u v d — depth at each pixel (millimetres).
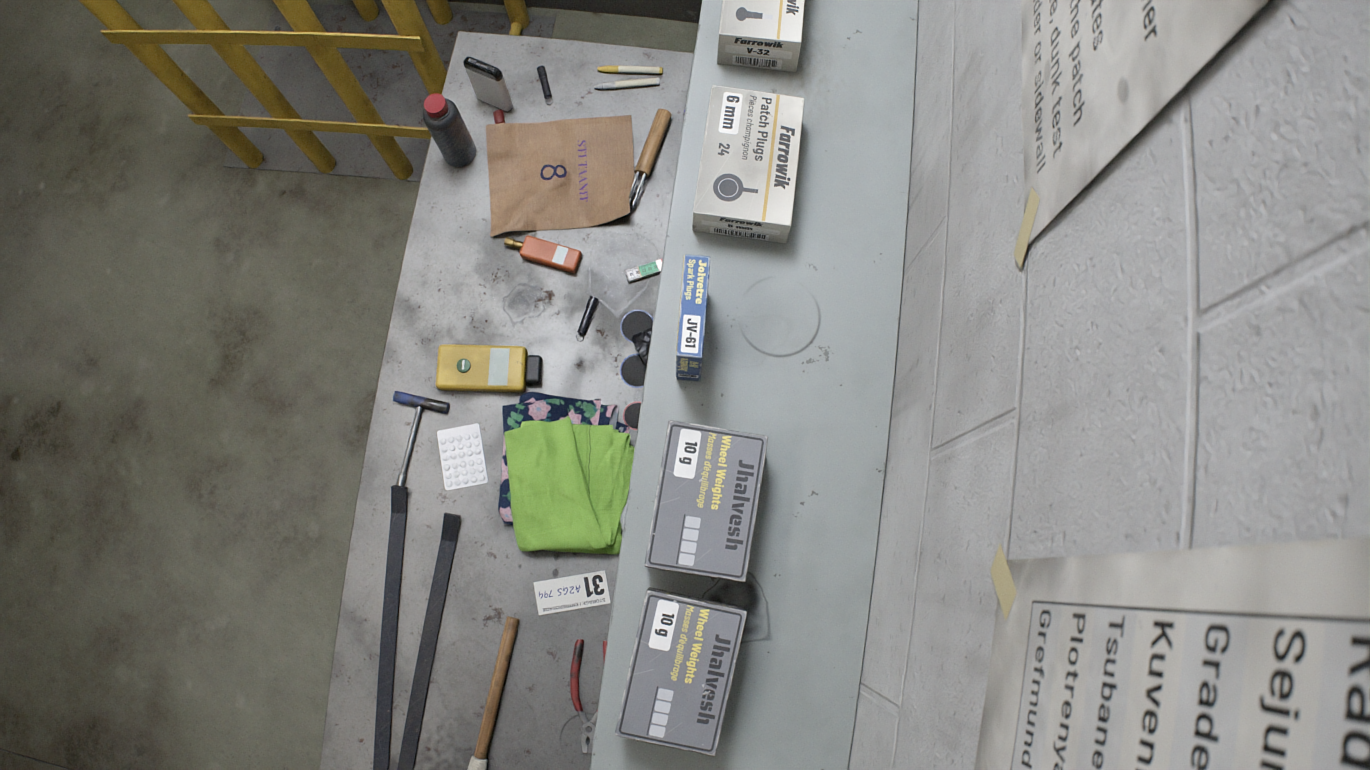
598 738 827
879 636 795
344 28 2522
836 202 915
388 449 1415
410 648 1365
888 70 942
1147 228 367
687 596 822
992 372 576
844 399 882
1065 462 435
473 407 1427
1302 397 244
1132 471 359
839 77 939
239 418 2331
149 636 2230
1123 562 347
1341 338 227
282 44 1728
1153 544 331
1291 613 231
